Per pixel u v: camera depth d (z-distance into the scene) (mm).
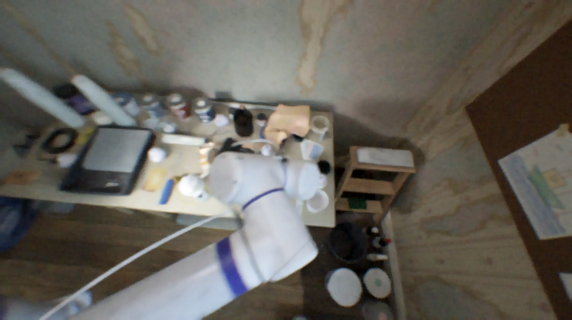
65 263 1508
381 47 893
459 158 988
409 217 1338
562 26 639
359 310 1429
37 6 862
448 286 981
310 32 861
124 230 1612
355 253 1492
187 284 293
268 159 428
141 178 997
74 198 937
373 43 880
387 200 1469
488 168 839
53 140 1071
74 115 1088
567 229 584
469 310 864
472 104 937
